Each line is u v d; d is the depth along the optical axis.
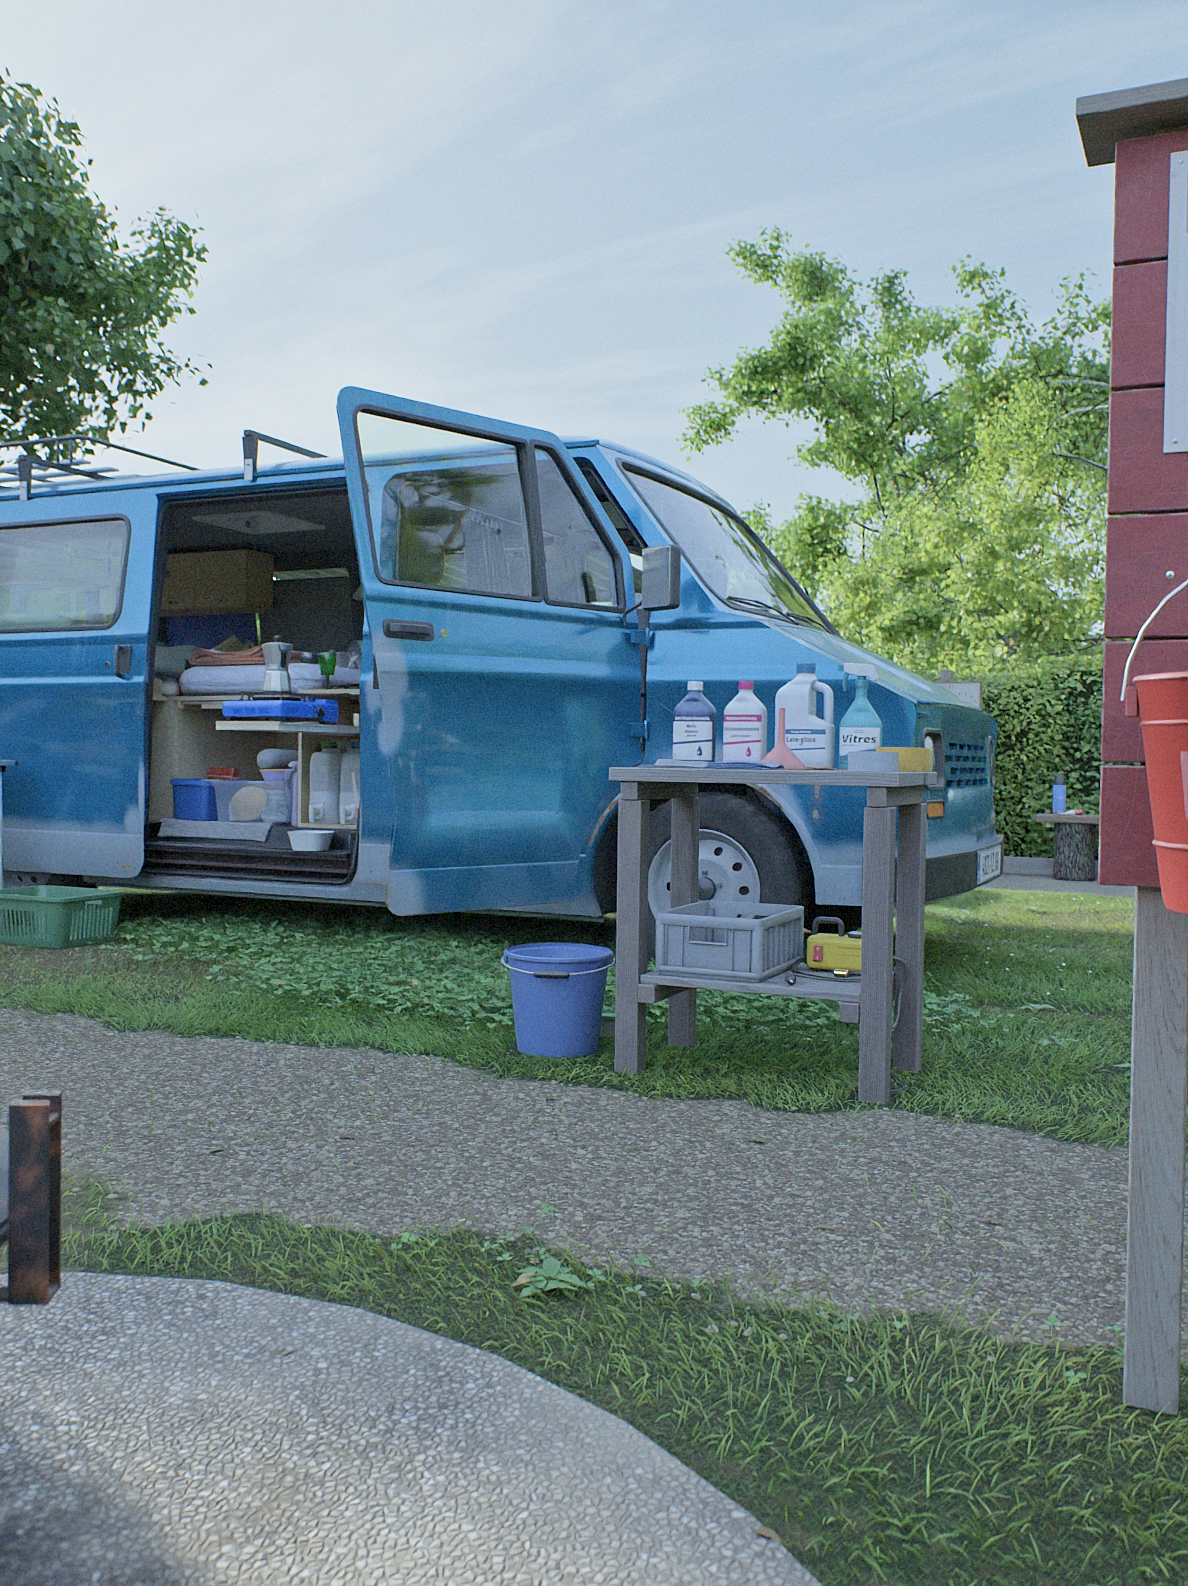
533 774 4.277
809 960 3.388
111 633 5.516
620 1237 2.169
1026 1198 2.394
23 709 5.711
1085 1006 4.318
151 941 5.375
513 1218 2.242
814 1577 1.272
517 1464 1.459
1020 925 6.478
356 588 7.105
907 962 3.361
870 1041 3.050
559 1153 2.625
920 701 4.406
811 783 3.085
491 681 4.150
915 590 13.741
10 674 5.737
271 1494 1.393
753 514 25.618
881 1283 1.993
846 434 22.409
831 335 21.437
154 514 5.517
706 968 3.247
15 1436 1.503
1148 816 1.580
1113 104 1.538
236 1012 3.955
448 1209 2.291
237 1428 1.528
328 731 5.146
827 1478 1.448
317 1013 3.841
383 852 5.061
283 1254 2.073
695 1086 3.181
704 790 4.839
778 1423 1.567
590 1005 3.470
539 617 4.297
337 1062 3.375
